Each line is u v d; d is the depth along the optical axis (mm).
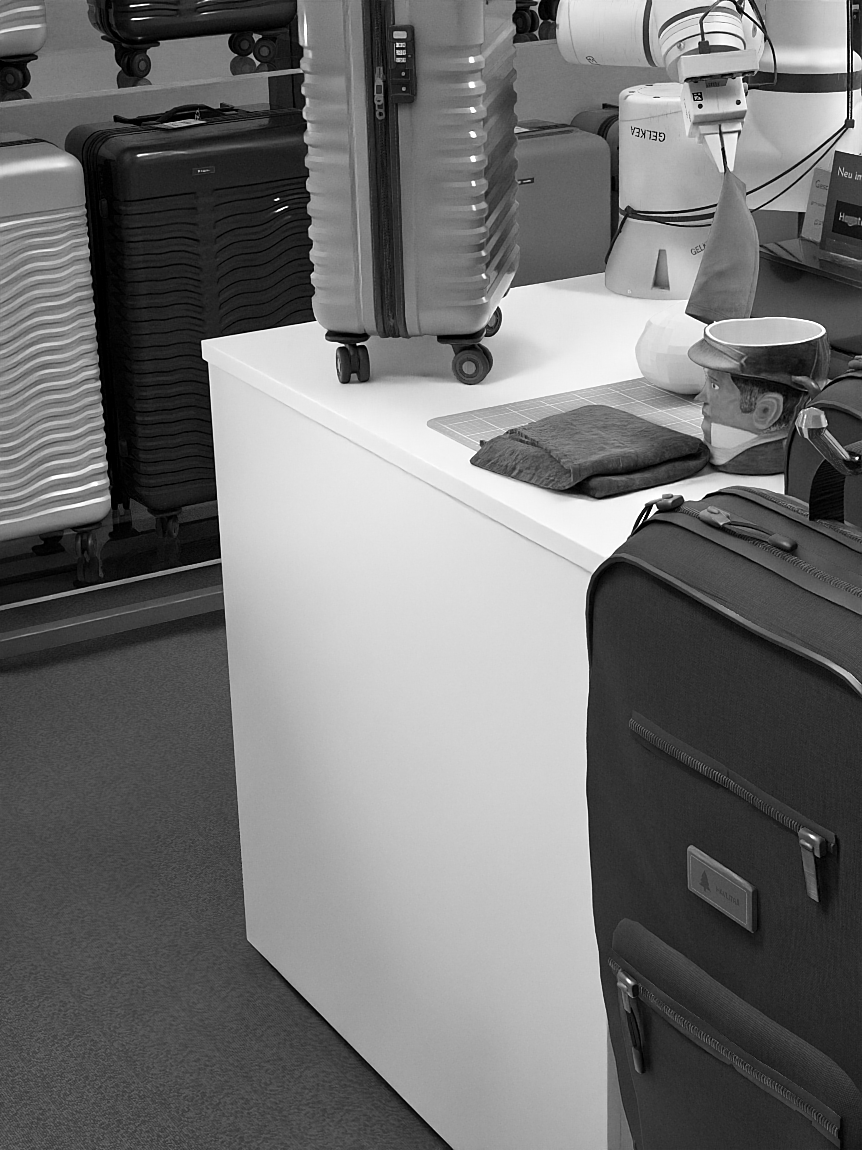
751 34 2860
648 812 1209
